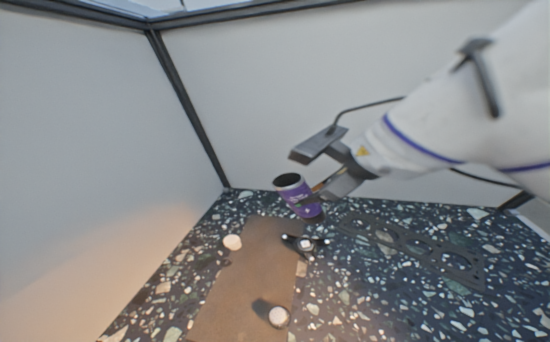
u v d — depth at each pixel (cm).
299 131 69.1
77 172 40.1
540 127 10.2
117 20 41.9
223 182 101.5
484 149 12.9
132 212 53.3
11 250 32.4
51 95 35.1
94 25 40.3
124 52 46.8
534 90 9.8
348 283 55.7
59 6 32.8
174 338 46.7
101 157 44.3
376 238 68.7
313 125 66.0
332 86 54.8
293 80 55.6
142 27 47.6
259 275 59.5
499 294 50.5
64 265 39.6
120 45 45.7
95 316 46.7
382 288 53.8
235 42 50.8
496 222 72.3
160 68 57.3
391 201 87.4
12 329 33.4
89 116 41.2
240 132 74.9
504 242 64.4
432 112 13.4
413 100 14.8
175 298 55.2
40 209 35.3
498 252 61.2
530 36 9.4
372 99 55.4
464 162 15.5
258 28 47.4
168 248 68.5
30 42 32.0
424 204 84.0
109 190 46.8
